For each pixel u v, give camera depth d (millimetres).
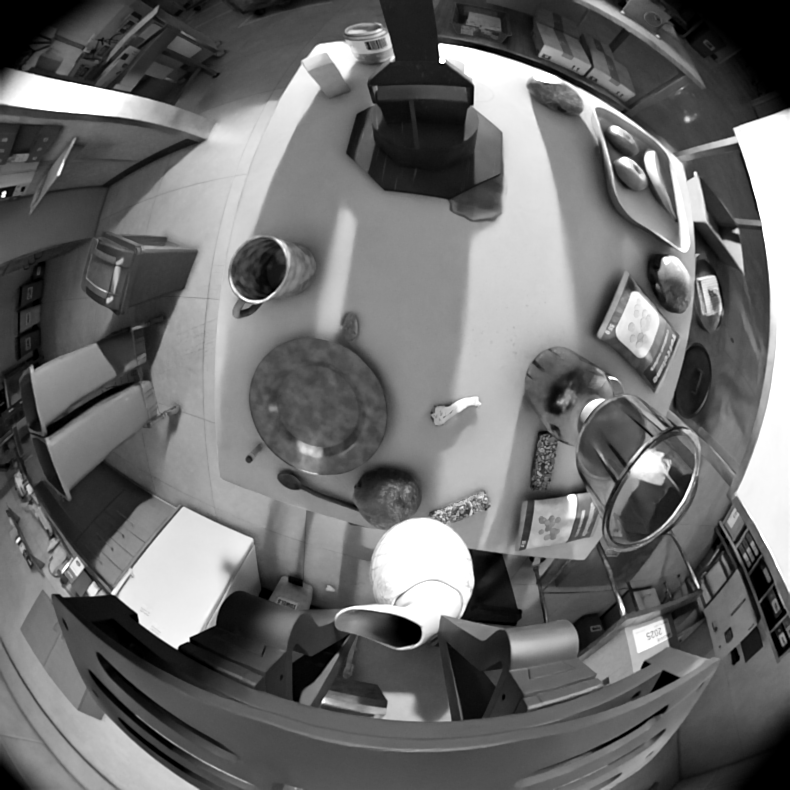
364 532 1537
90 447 815
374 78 134
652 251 277
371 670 1526
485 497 472
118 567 1075
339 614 81
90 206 786
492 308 375
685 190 170
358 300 396
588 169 249
